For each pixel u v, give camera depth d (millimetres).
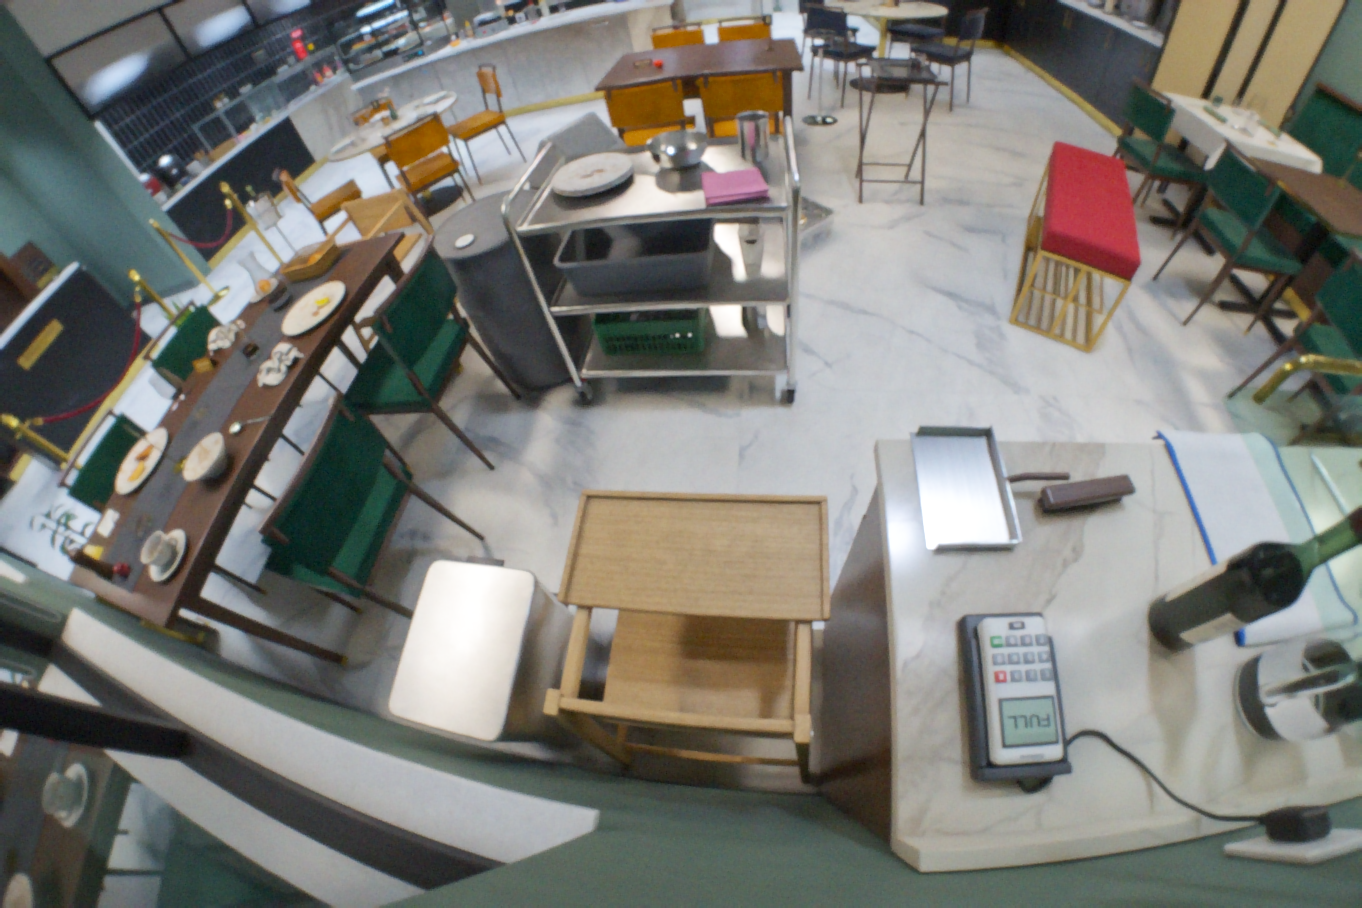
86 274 2628
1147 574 491
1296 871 149
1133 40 2453
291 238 4002
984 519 574
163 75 3050
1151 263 2091
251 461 1133
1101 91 3007
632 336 1807
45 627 635
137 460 1209
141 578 936
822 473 1690
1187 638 400
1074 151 1885
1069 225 1532
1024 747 389
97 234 3316
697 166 1430
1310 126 1589
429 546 1749
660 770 1234
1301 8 1282
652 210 1299
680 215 1249
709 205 1255
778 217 1730
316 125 5214
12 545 2293
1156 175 1919
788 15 6330
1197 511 513
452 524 1791
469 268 1568
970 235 2359
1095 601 490
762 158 1396
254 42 5117
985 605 518
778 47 2506
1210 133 1624
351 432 1097
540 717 997
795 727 584
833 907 254
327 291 1511
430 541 1761
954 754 436
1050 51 3579
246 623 1128
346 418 1084
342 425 1067
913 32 3560
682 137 1456
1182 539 502
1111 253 1452
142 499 1110
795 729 582
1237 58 1651
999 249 2267
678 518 826
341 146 2836
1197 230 2168
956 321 2008
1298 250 1448
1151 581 485
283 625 1629
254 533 1920
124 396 3068
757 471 1733
